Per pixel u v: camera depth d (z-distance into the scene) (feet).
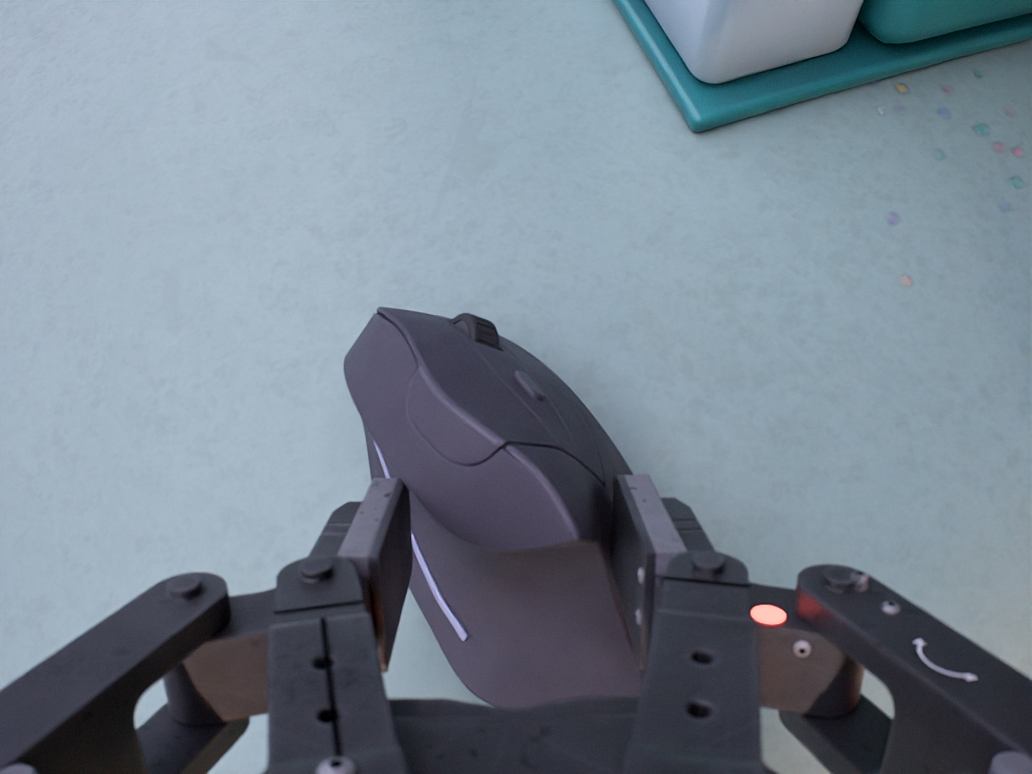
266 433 0.684
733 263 0.712
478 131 0.797
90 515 0.667
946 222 0.711
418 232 0.754
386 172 0.786
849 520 0.612
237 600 0.352
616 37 0.835
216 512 0.659
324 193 0.783
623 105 0.795
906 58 0.765
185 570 0.641
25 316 0.759
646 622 0.383
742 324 0.687
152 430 0.695
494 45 0.844
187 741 0.315
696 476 0.637
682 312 0.697
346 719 0.223
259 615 0.339
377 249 0.750
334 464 0.668
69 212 0.808
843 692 0.322
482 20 0.862
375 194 0.776
